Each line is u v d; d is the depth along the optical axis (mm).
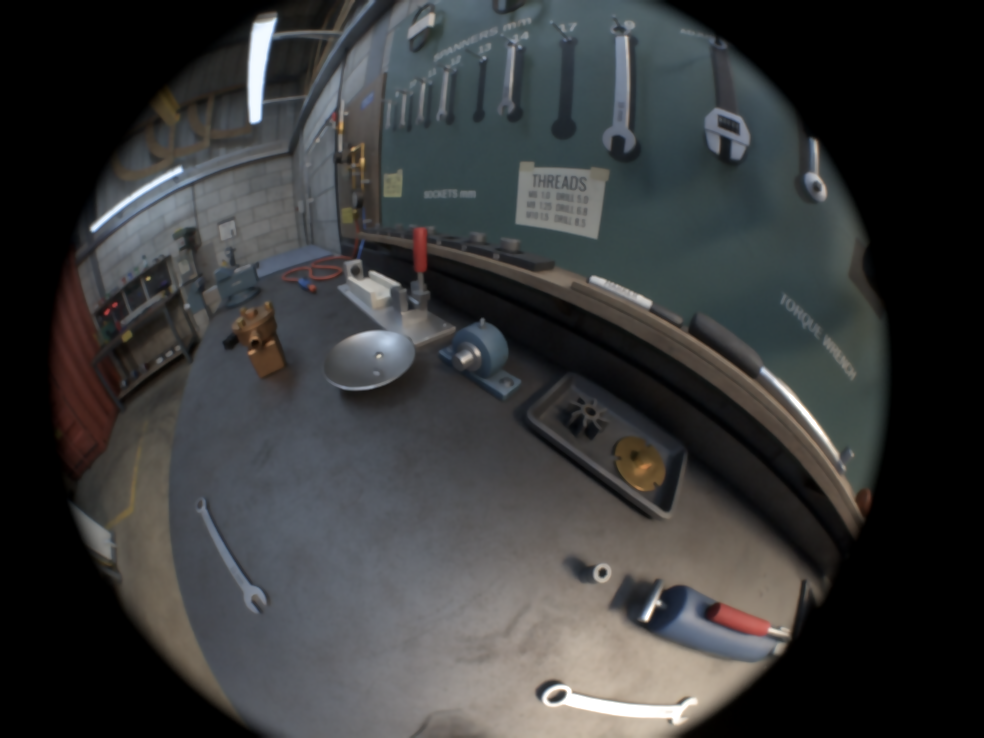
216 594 67
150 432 762
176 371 1412
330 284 684
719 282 169
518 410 318
